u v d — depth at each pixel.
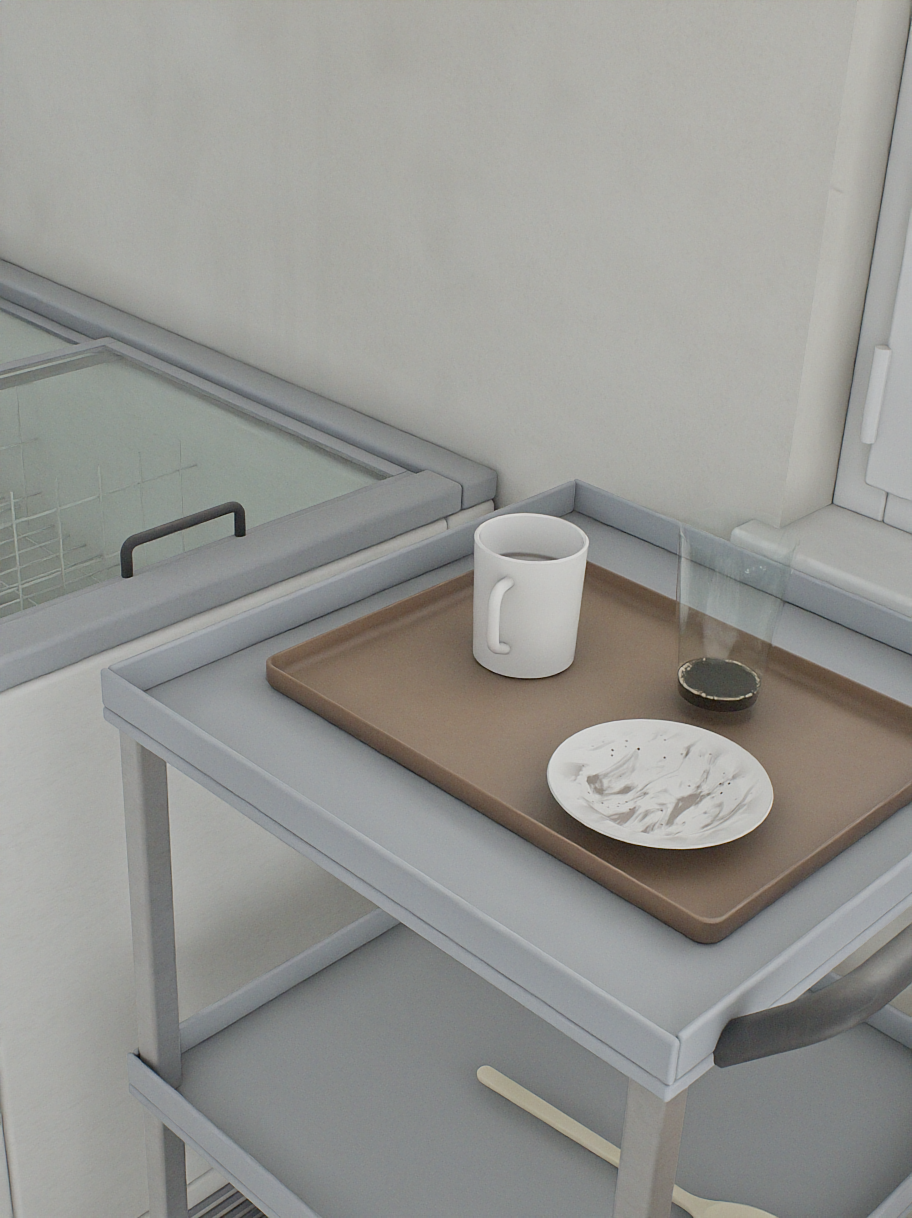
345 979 1.445
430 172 1.549
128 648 1.340
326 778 1.096
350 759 1.117
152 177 1.854
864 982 0.836
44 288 2.021
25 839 1.333
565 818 1.063
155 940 1.243
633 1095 0.895
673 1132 0.903
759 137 1.289
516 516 1.231
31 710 1.289
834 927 0.944
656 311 1.413
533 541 1.241
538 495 1.433
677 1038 0.855
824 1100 1.343
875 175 1.301
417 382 1.652
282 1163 1.261
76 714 1.324
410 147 1.557
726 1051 0.880
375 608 1.304
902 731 1.172
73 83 1.903
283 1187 1.202
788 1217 1.237
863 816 1.049
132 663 1.161
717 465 1.419
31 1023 1.414
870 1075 1.370
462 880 1.007
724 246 1.343
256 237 1.758
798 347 1.324
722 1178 1.267
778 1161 1.284
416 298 1.615
